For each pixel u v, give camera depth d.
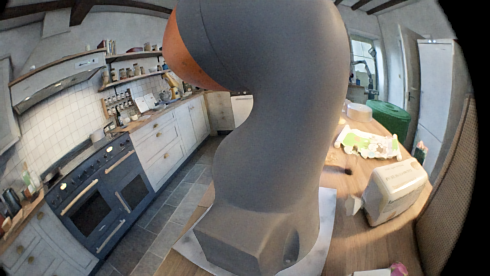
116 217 1.104
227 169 0.183
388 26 0.898
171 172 1.982
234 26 0.096
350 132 0.564
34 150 0.592
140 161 1.503
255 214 0.171
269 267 0.168
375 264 0.100
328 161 0.457
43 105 0.690
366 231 0.189
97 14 1.026
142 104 2.030
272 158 0.139
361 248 0.161
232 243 0.140
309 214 0.186
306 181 0.150
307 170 0.141
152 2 1.548
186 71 0.162
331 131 0.125
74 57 0.715
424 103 0.468
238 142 0.172
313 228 0.204
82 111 1.244
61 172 0.734
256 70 0.116
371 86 1.820
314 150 0.129
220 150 0.213
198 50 0.126
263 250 0.135
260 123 0.140
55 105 0.861
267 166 0.144
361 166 0.381
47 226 0.377
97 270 0.690
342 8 1.530
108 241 0.931
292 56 0.092
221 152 0.206
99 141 1.245
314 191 0.177
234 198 0.182
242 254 0.136
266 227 0.154
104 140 1.227
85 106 1.281
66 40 0.639
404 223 0.115
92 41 1.152
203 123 2.841
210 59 0.130
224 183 0.190
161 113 1.792
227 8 0.088
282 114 0.120
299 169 0.139
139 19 1.805
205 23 0.104
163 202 1.688
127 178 1.308
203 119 2.841
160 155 1.802
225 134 3.172
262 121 0.137
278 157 0.136
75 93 1.113
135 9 1.546
